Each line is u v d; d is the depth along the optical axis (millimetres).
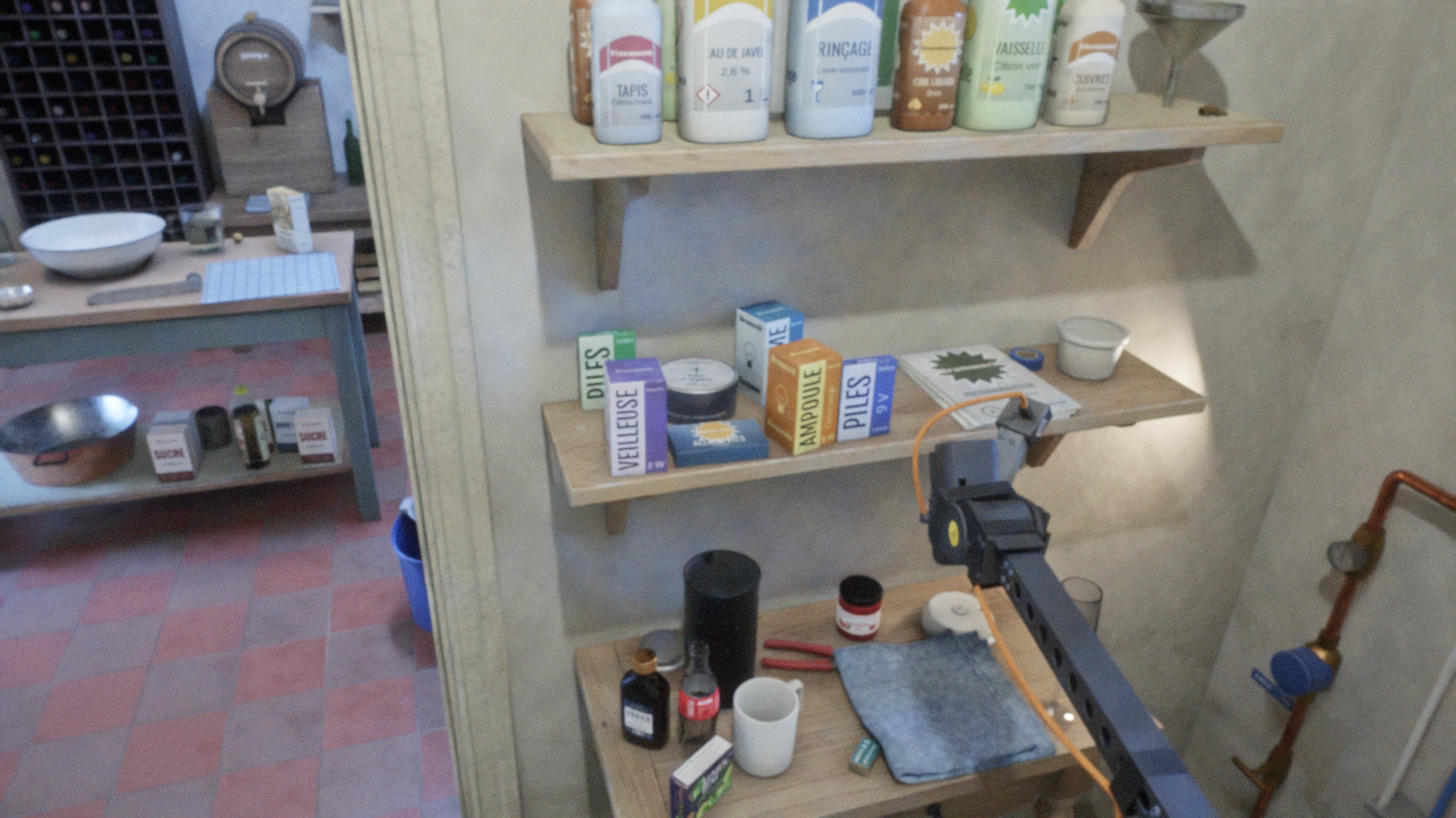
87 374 4043
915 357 1352
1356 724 1659
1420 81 1422
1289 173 1439
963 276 1342
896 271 1305
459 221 1075
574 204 1128
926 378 1295
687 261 1204
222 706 2394
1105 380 1327
